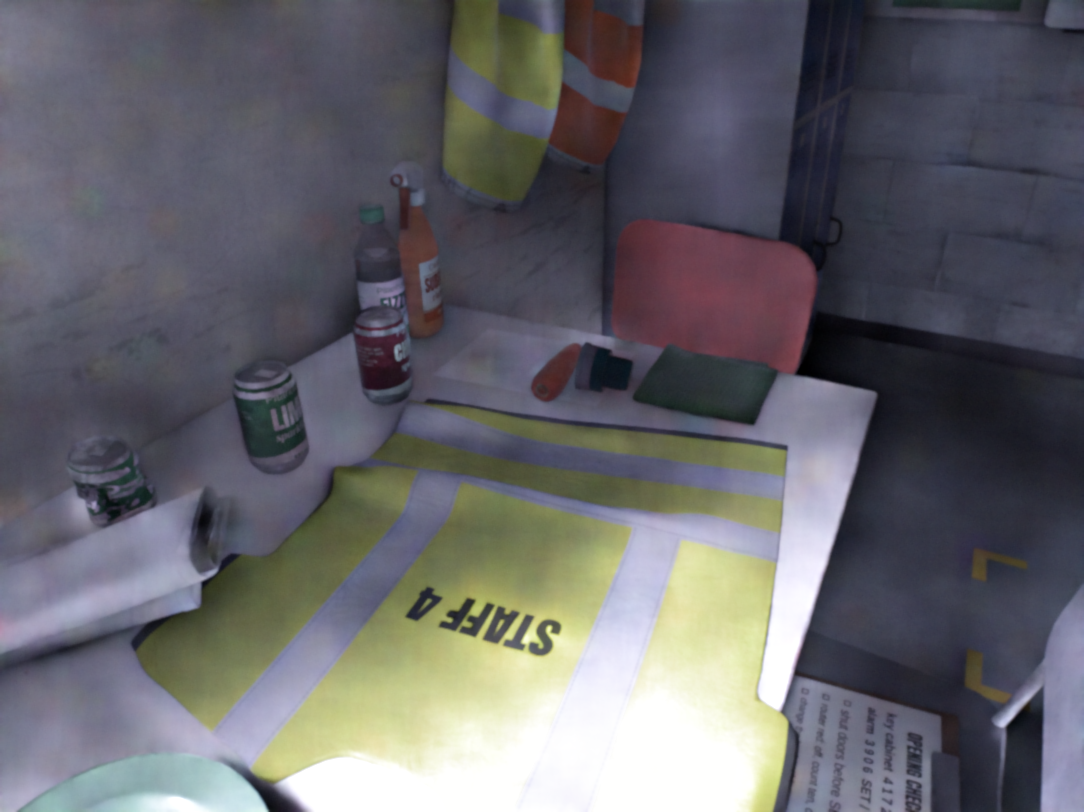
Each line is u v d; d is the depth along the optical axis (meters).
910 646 1.511
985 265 2.533
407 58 1.134
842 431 0.874
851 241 2.719
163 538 0.589
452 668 0.573
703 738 0.514
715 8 1.573
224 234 0.915
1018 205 2.404
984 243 2.505
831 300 2.852
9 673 0.569
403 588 0.652
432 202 1.275
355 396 0.966
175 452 0.853
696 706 0.538
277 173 0.966
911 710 0.850
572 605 0.631
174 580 0.557
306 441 0.821
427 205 1.264
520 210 1.543
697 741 0.513
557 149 1.499
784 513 0.740
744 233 1.764
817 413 0.911
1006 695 1.393
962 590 1.648
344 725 0.527
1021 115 2.289
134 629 0.612
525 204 1.556
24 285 0.716
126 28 0.744
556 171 1.643
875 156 2.553
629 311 1.472
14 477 0.748
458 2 1.110
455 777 0.490
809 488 0.776
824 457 0.826
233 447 0.862
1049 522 1.850
